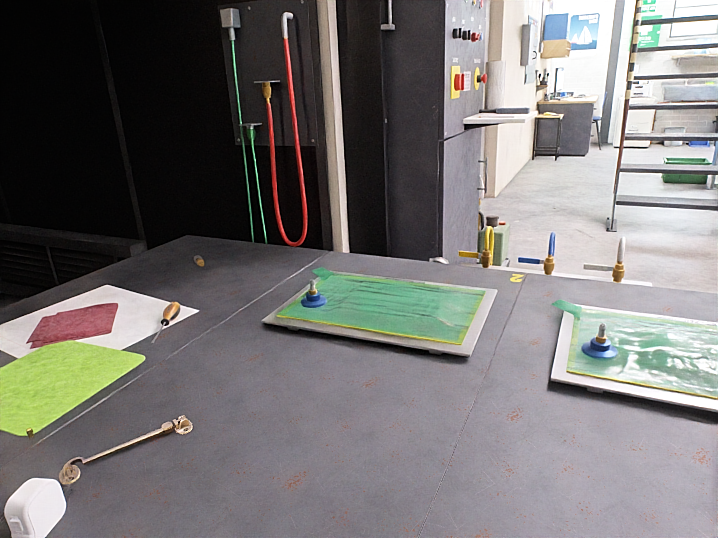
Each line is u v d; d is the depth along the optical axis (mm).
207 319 1165
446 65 1714
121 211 2432
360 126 1852
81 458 724
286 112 1865
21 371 979
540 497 637
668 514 605
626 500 627
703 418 765
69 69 2259
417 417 797
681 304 1131
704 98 7050
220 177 2106
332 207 1945
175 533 610
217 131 2032
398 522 611
